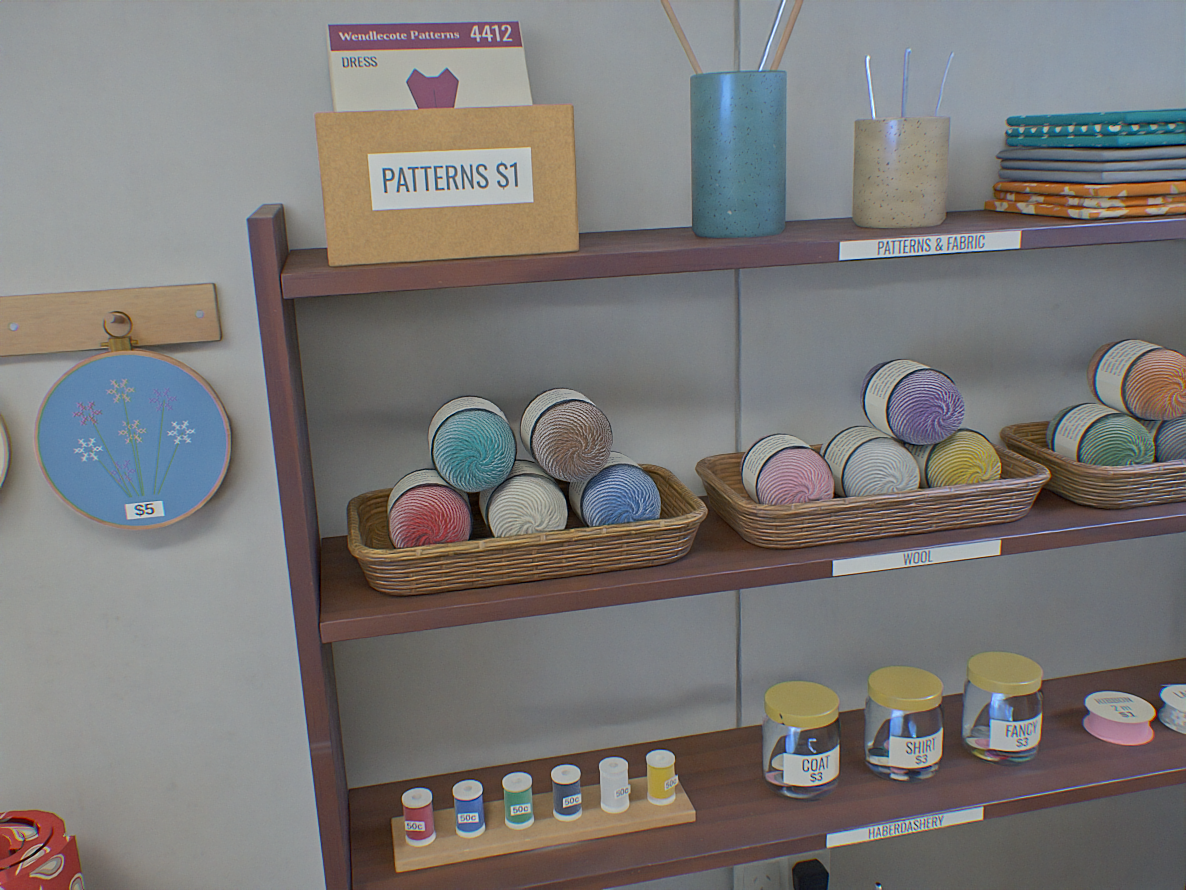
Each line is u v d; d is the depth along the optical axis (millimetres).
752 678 1200
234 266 974
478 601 889
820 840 1022
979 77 1084
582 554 917
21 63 898
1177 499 1045
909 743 1076
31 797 1054
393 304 1013
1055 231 917
